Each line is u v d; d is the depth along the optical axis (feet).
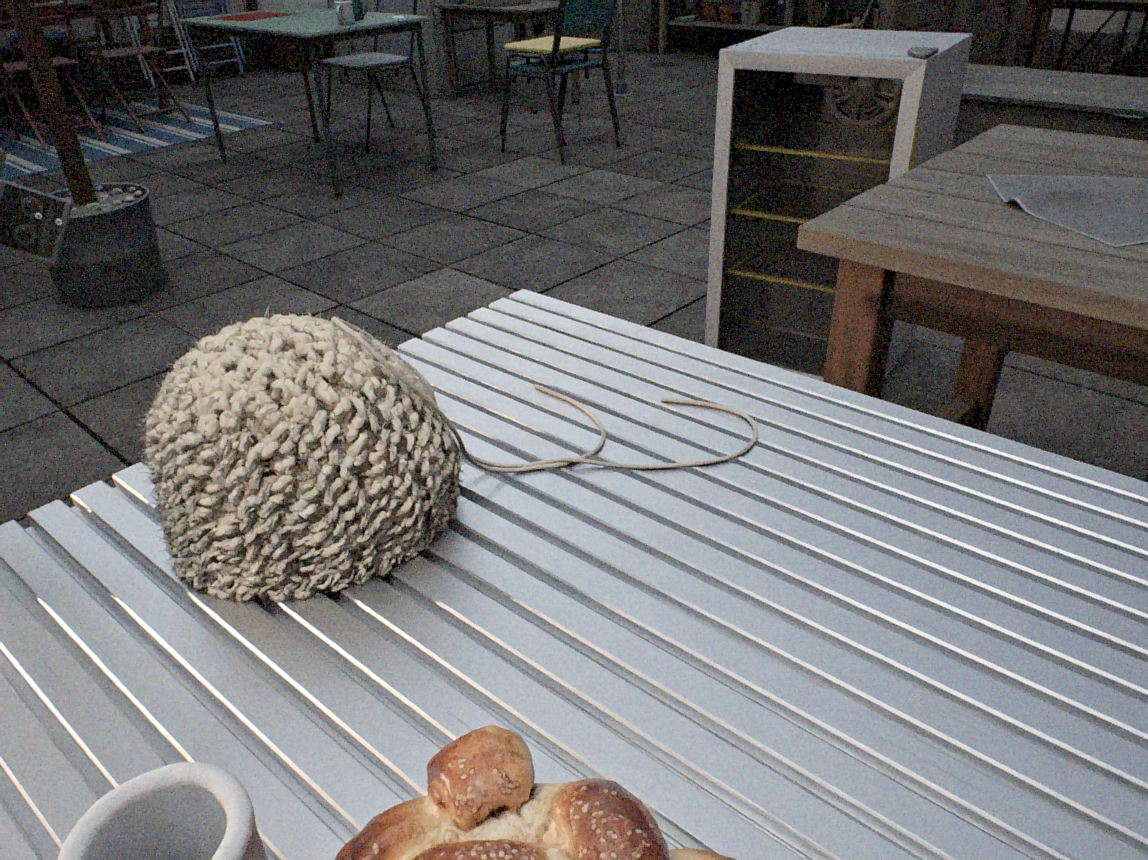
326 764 1.506
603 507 2.123
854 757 1.529
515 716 1.593
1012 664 1.649
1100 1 12.540
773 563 1.923
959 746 1.500
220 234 12.111
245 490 1.772
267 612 1.842
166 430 1.770
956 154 4.969
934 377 7.856
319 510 1.796
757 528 2.053
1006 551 1.931
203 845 1.281
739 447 2.335
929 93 6.289
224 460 1.729
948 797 1.418
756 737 1.525
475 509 2.133
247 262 11.092
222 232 12.184
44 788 1.483
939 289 3.823
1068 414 7.224
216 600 1.879
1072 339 3.527
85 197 9.750
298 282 10.421
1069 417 7.183
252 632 1.791
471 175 14.359
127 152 16.606
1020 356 8.149
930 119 6.533
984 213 4.044
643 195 13.049
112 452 7.241
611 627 1.769
